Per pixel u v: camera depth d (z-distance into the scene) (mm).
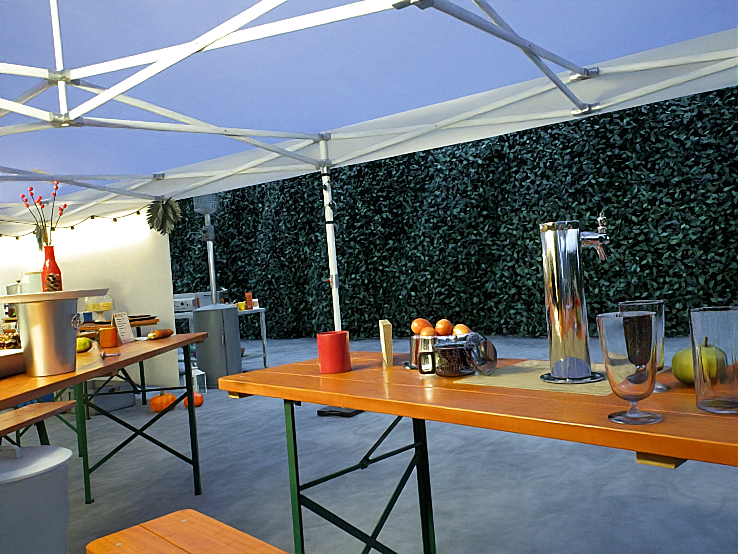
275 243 10609
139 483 3301
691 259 7022
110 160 5483
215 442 4029
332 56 3646
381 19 3296
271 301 10735
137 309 6008
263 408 4992
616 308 7704
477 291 8871
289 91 4096
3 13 3662
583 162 7692
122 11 3555
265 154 4988
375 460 1597
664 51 3360
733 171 6965
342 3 3202
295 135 4318
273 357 8389
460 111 4036
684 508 2438
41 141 5231
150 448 4018
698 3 3003
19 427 2791
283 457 3556
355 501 2773
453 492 2788
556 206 7764
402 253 9461
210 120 4569
